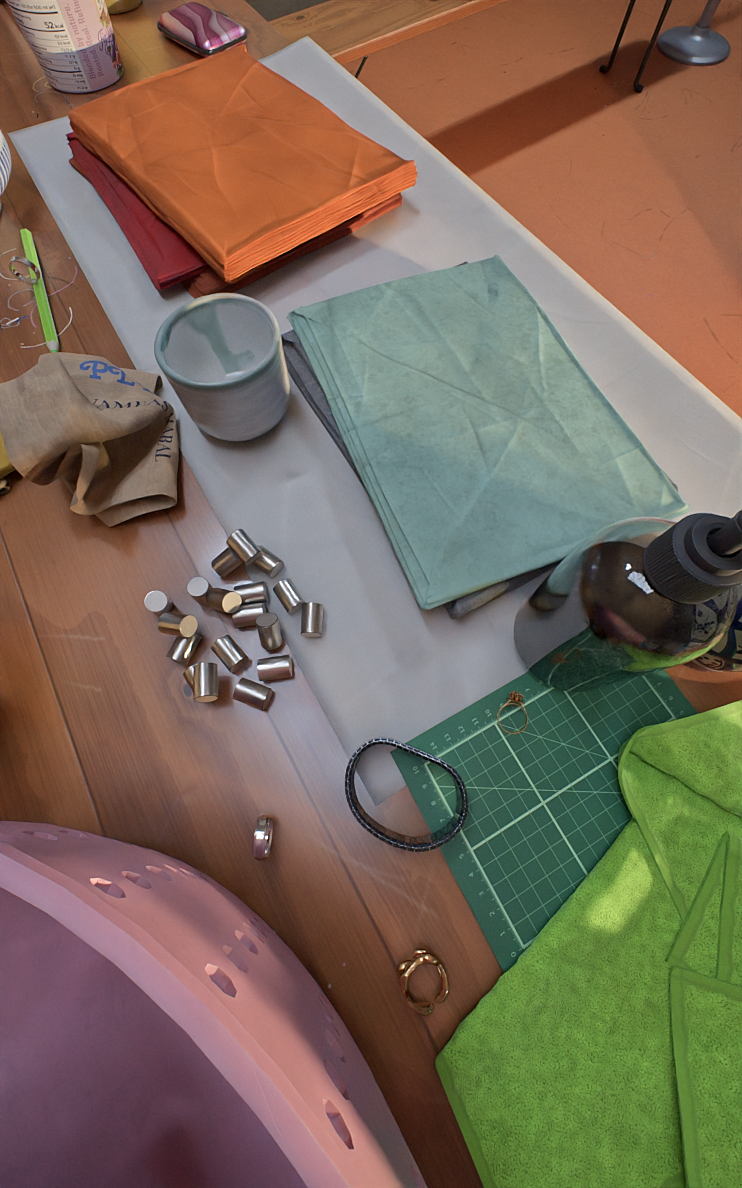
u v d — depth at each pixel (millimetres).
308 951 246
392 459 325
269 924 251
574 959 238
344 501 350
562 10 2266
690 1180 200
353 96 552
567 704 292
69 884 118
